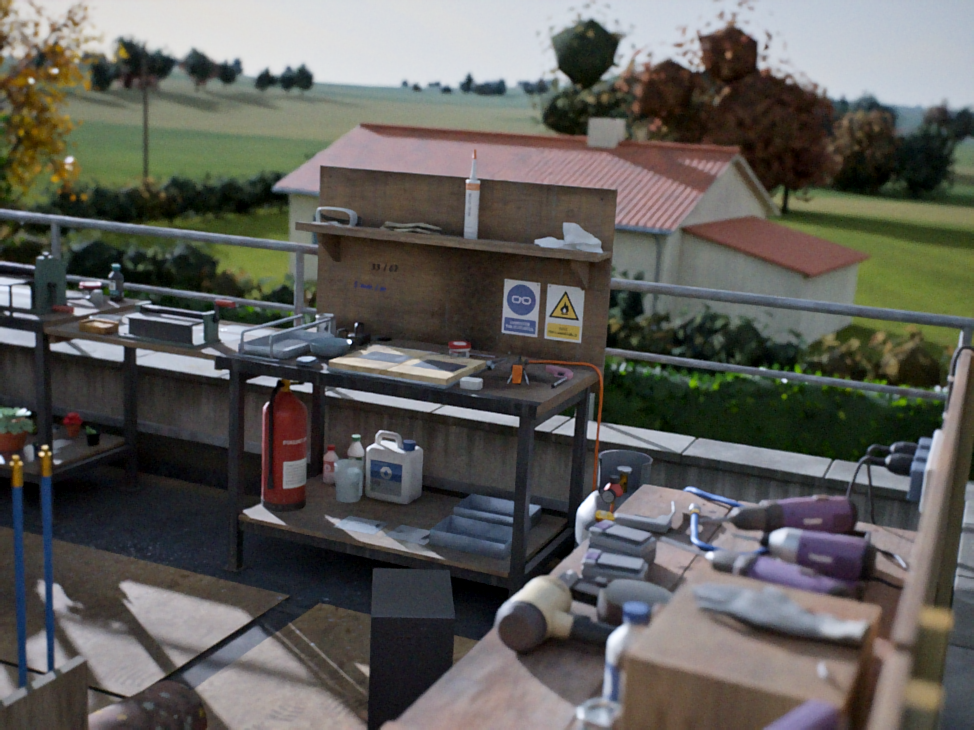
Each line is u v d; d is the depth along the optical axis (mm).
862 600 2191
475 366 4110
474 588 4343
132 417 5108
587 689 1847
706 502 2758
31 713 2461
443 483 4822
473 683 1846
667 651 1377
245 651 3765
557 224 4318
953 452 1847
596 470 4355
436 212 4499
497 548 4041
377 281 4651
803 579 1682
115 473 5391
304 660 3706
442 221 4496
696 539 2477
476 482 4772
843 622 1447
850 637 1393
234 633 3884
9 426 4966
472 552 4082
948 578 2536
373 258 4640
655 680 1355
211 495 5172
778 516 1985
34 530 4666
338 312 4745
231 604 4077
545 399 3837
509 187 4365
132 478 5162
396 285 4621
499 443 4701
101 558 4406
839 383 4384
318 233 4555
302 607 4106
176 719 3006
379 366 4020
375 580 3328
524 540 3902
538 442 4633
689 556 2419
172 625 3895
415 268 4575
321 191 4678
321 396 4773
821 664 1358
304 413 4358
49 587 2534
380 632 3106
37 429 4653
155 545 4582
